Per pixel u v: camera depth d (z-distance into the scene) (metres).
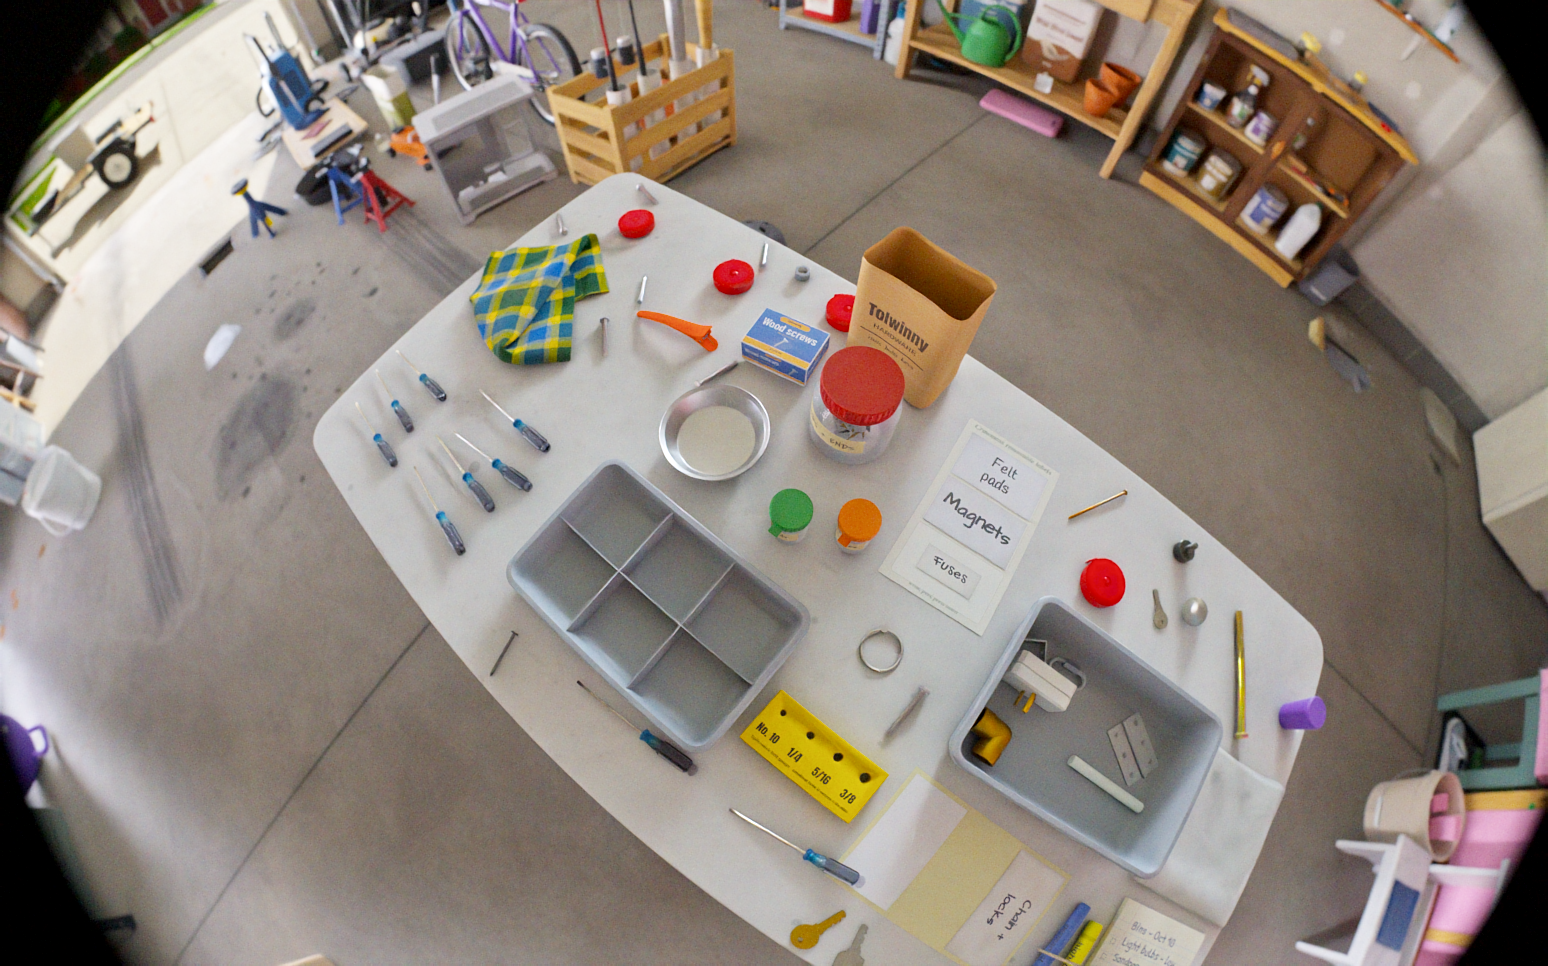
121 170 2.261
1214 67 1.541
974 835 0.409
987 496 0.545
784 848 0.405
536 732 0.436
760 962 0.891
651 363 0.600
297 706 1.037
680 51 1.444
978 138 2.062
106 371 1.492
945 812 0.418
